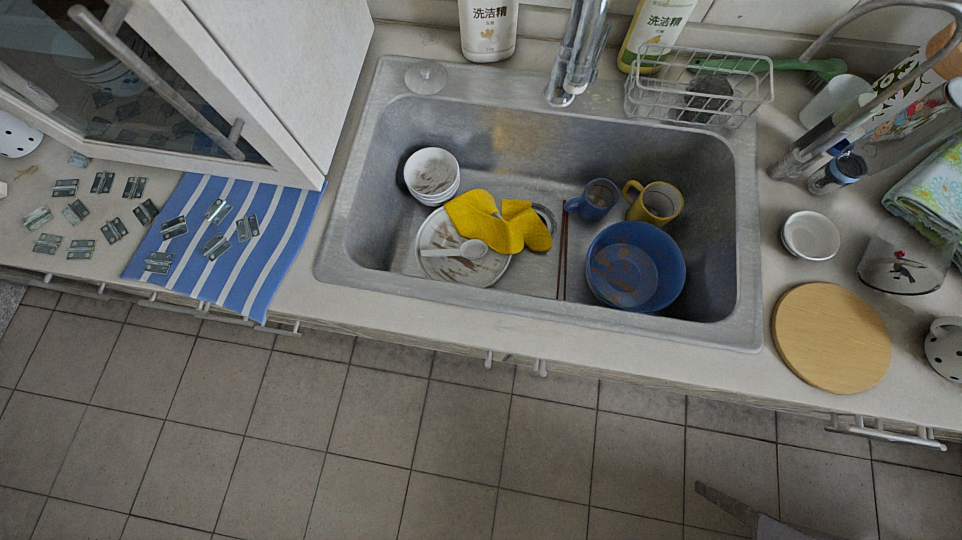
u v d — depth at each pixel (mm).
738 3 574
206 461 1231
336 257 563
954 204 526
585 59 357
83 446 1253
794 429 1212
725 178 613
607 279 728
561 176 791
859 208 566
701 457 1196
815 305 519
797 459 1187
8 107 490
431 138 748
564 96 615
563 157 732
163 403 1286
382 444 1231
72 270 571
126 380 1311
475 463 1208
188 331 1354
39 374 1325
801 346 504
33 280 657
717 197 626
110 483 1220
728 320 522
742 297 530
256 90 413
